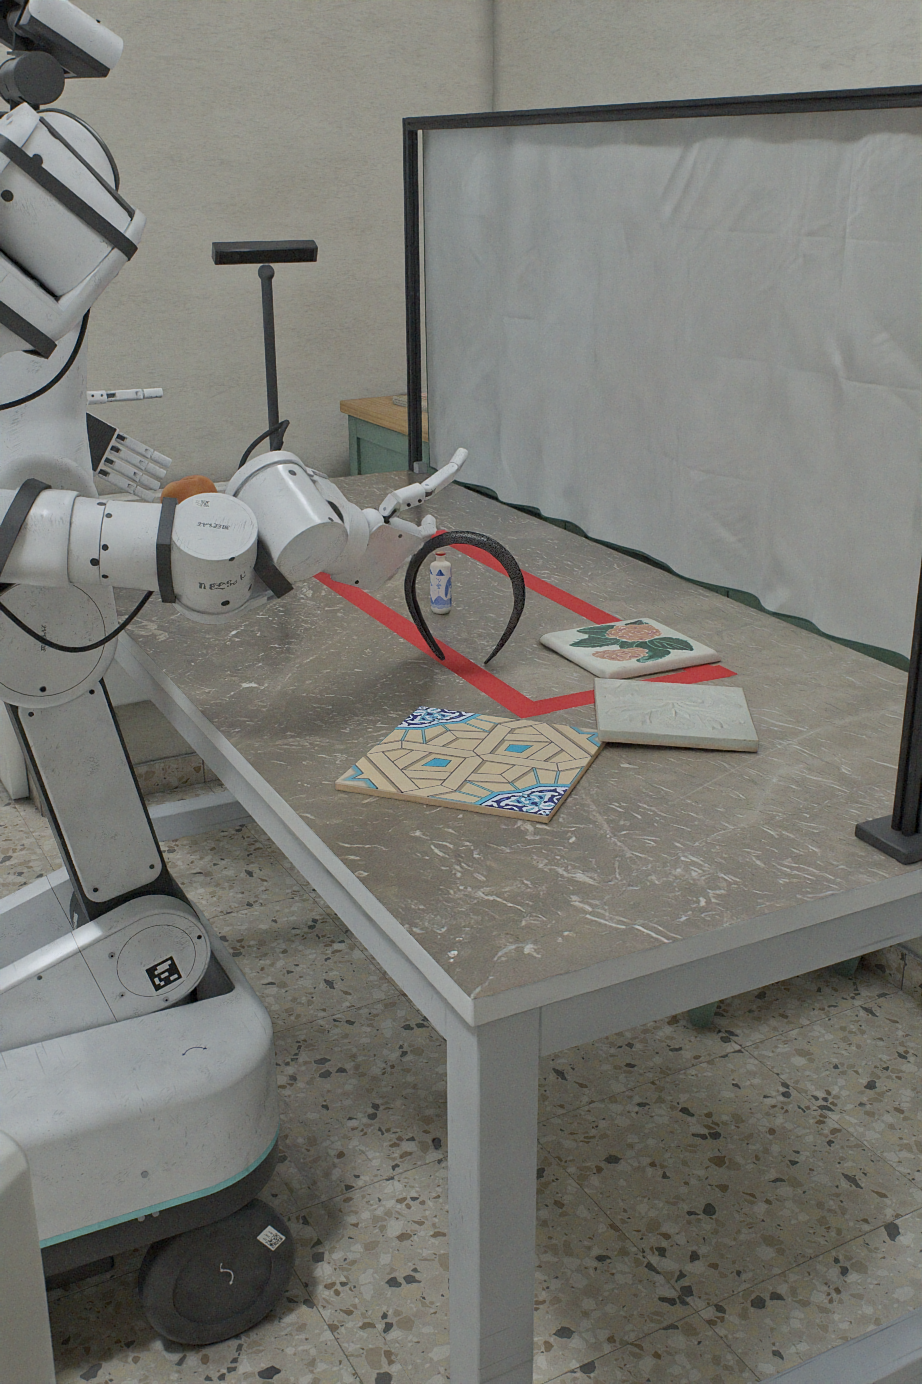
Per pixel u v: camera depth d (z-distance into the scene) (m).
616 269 1.946
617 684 1.464
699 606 1.784
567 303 2.085
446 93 2.973
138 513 1.233
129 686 2.955
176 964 1.650
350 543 1.326
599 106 1.857
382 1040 2.247
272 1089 1.638
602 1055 2.207
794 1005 2.335
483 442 2.401
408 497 1.375
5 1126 1.458
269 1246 1.654
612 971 1.002
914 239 1.461
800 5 2.206
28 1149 1.455
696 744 1.343
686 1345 1.666
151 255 2.781
